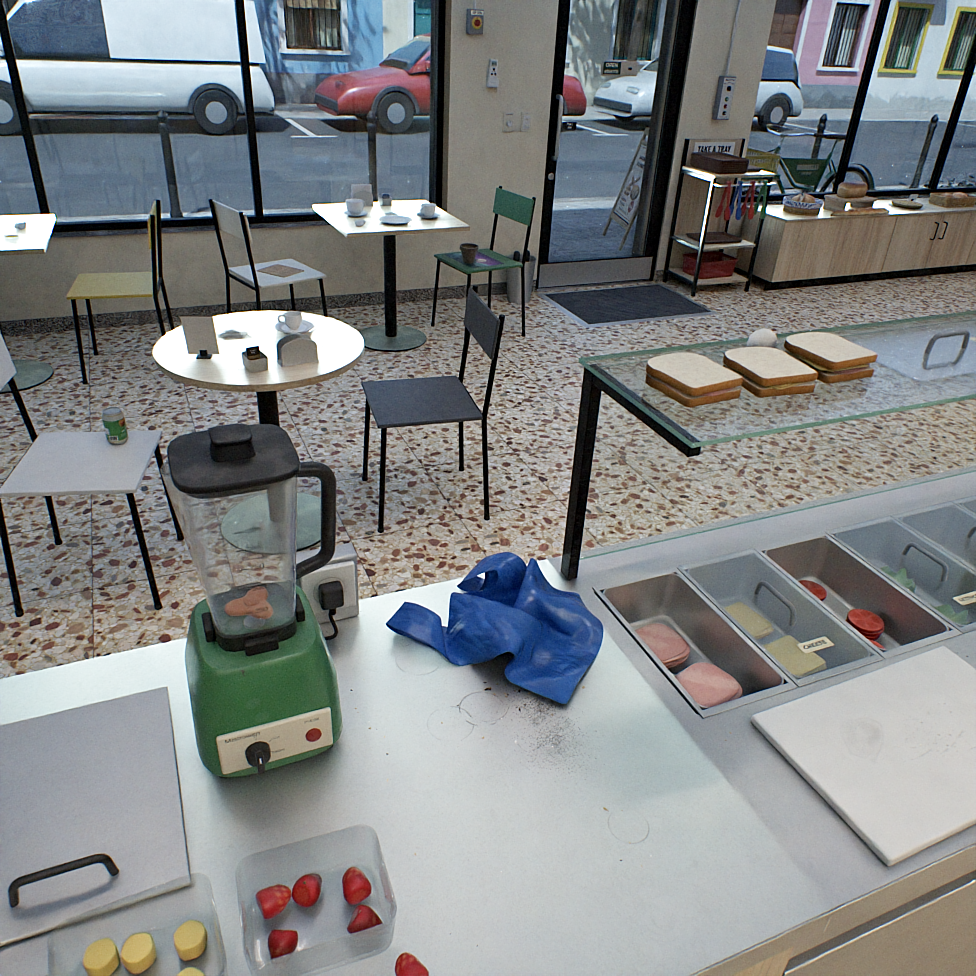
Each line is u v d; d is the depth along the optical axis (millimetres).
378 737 1104
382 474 3008
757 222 6179
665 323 5443
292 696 998
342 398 4165
